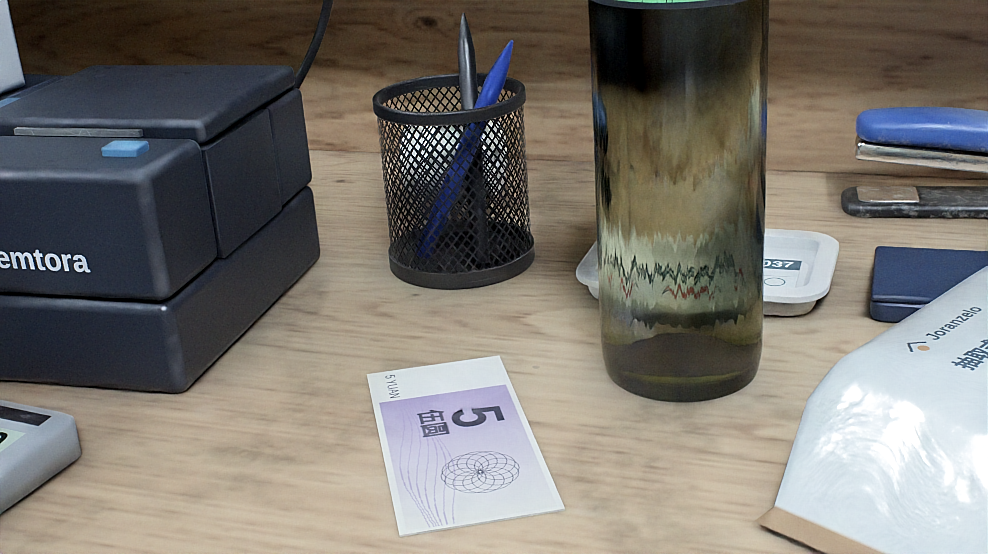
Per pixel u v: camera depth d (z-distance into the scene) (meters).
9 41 0.728
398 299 0.677
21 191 0.566
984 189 0.749
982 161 0.723
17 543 0.487
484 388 0.576
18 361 0.606
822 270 0.636
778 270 0.668
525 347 0.614
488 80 0.649
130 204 0.554
